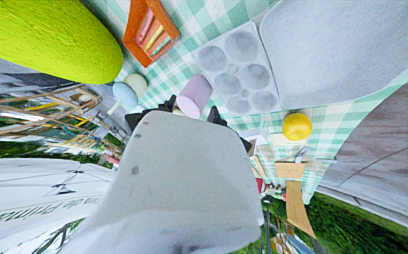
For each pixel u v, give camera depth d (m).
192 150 0.075
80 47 0.166
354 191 1.864
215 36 0.167
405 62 0.112
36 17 0.150
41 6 0.152
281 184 0.668
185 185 0.052
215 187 0.056
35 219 1.860
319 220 2.374
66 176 3.541
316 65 0.143
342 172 1.533
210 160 0.073
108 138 7.873
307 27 0.120
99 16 0.203
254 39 0.134
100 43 0.179
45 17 0.152
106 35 0.188
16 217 1.799
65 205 1.967
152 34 0.190
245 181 0.068
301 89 0.178
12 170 3.285
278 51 0.149
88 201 2.087
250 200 0.057
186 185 0.052
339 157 1.293
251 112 0.230
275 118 0.261
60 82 1.936
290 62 0.153
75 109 2.184
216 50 0.184
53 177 3.412
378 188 1.556
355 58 0.131
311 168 0.382
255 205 0.055
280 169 0.458
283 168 0.441
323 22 0.116
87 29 0.169
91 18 0.178
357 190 1.799
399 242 2.192
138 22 0.174
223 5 0.129
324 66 0.141
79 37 0.164
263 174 0.571
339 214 2.377
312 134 0.250
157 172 0.053
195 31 0.168
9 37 0.151
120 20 0.191
